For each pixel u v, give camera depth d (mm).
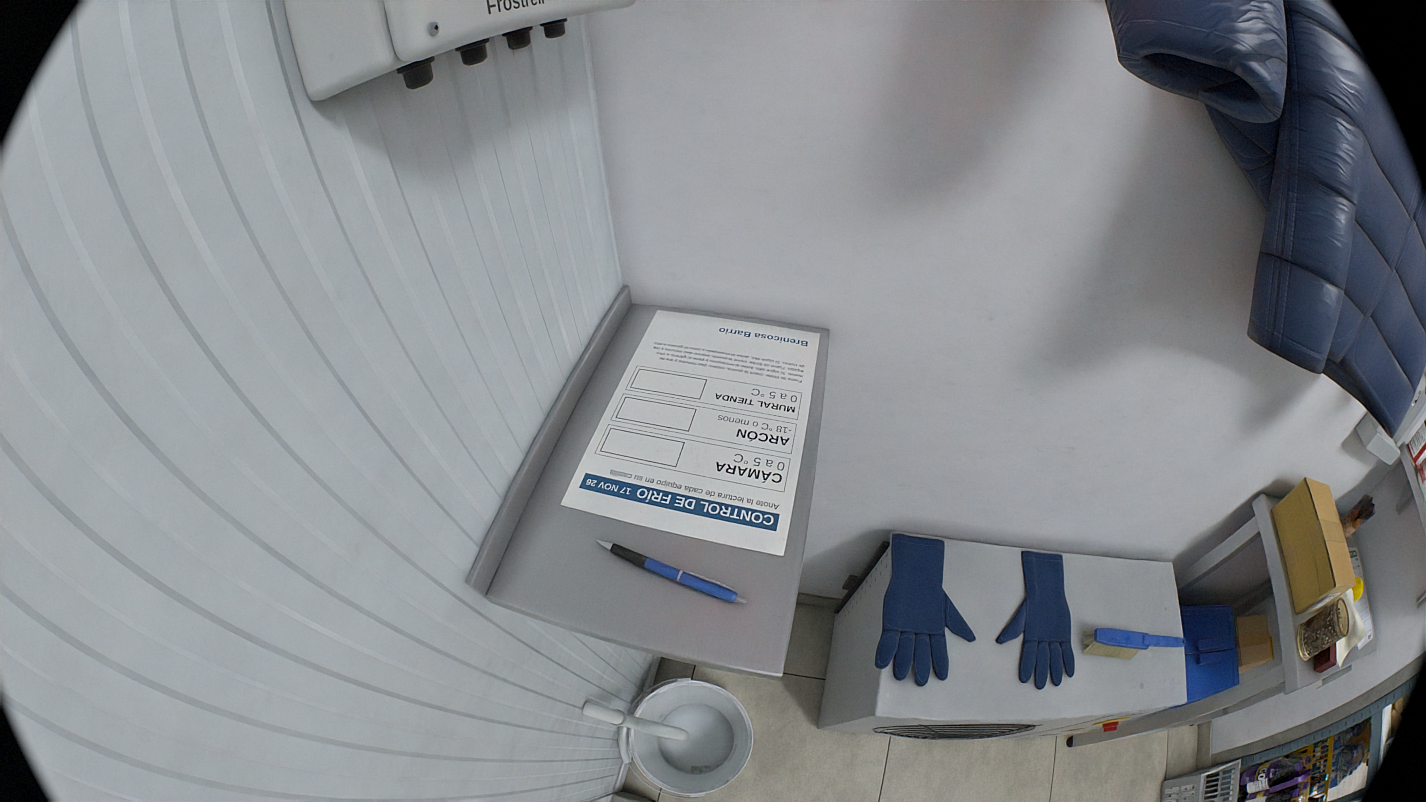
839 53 329
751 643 353
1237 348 367
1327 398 299
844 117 379
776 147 422
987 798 916
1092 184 333
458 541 346
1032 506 763
